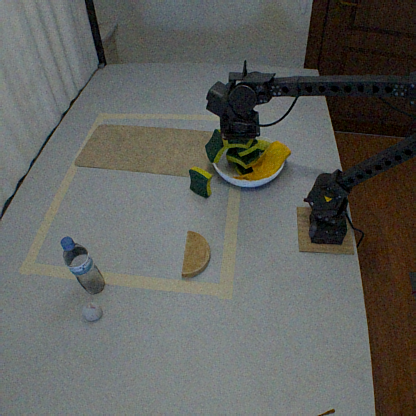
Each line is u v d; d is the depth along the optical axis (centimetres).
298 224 99.1
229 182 111.5
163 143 124.1
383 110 246.0
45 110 125.7
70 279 89.1
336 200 83.6
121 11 202.8
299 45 214.6
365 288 180.3
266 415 67.3
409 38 198.2
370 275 185.3
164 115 136.2
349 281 87.8
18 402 67.5
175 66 164.1
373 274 185.7
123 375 73.1
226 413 67.8
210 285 88.0
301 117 134.5
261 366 74.4
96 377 72.5
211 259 93.1
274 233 98.3
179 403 69.2
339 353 75.6
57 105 135.3
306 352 76.2
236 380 72.5
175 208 104.8
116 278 89.4
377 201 220.7
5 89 98.7
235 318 82.2
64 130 132.4
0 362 73.4
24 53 105.7
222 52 223.9
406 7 182.0
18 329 79.3
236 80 85.9
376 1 182.7
